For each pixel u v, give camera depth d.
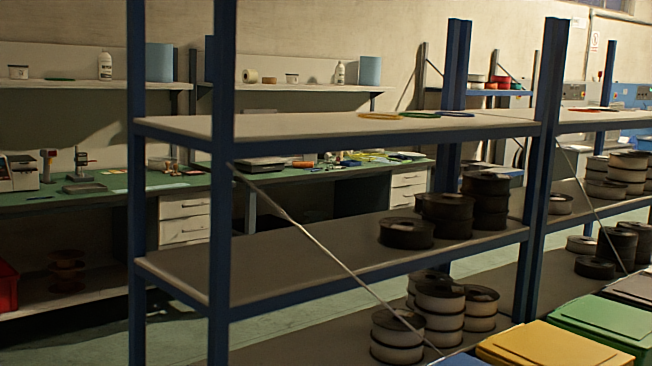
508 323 2.623
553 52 2.423
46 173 3.456
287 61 4.796
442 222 2.276
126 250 3.862
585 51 7.934
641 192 3.341
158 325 3.738
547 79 2.428
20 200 3.050
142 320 1.947
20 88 3.567
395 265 2.003
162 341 3.535
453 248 2.206
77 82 3.498
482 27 6.410
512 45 6.825
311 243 2.143
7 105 3.536
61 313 3.833
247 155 1.546
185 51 4.239
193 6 4.222
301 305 4.157
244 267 1.864
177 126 1.670
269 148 1.587
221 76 1.457
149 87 3.787
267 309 1.674
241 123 1.828
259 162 4.032
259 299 1.652
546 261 3.508
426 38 5.861
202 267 1.844
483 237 2.336
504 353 2.271
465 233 2.298
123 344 3.474
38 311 3.339
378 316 2.287
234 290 1.678
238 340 3.598
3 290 3.243
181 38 4.203
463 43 2.803
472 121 2.318
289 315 3.985
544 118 2.462
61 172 3.777
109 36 3.879
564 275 3.283
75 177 3.531
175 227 3.584
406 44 5.692
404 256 2.054
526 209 2.540
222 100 1.469
